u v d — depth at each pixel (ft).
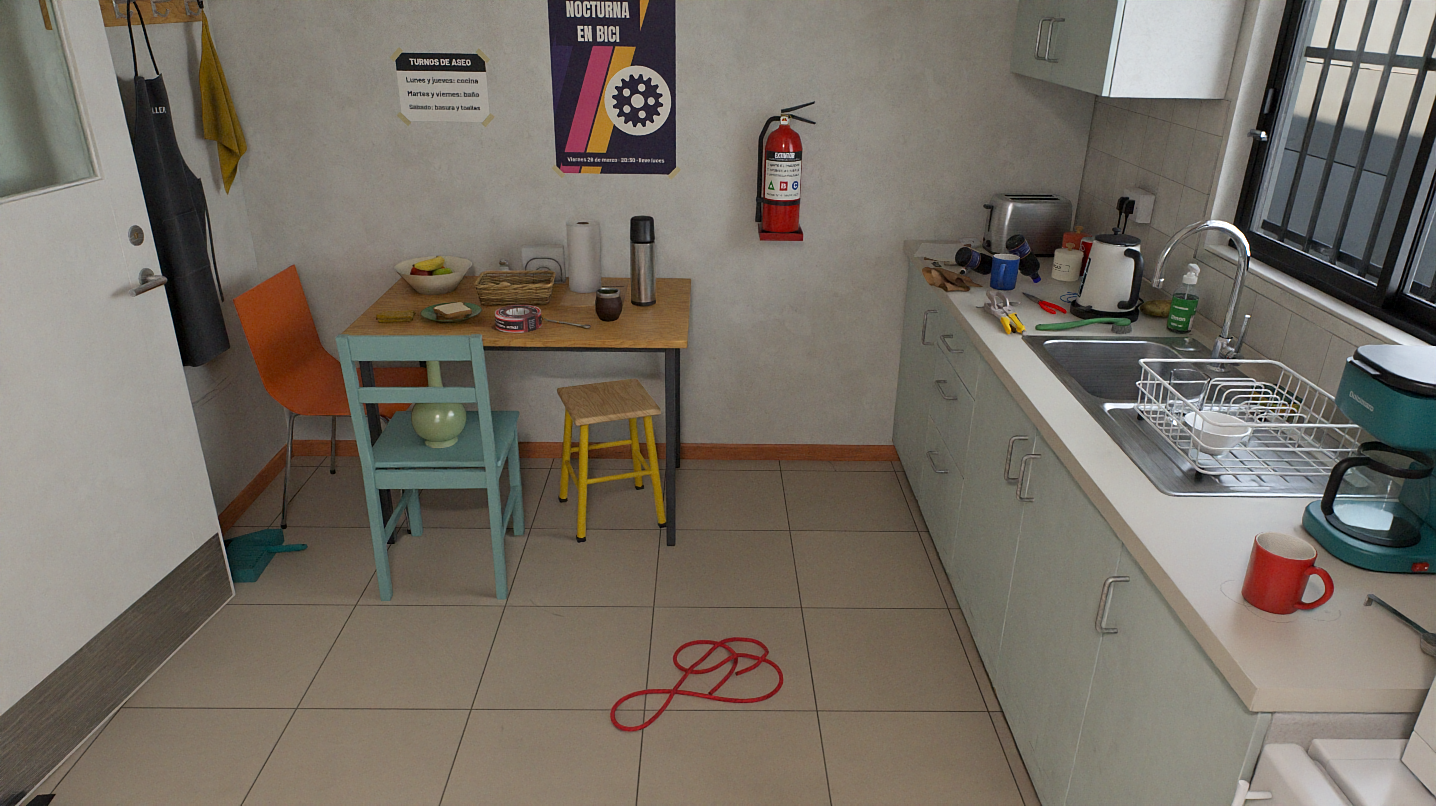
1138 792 5.248
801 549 10.411
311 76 10.429
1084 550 6.023
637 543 10.471
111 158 7.446
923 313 10.525
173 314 9.236
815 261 11.346
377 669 8.473
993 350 7.763
